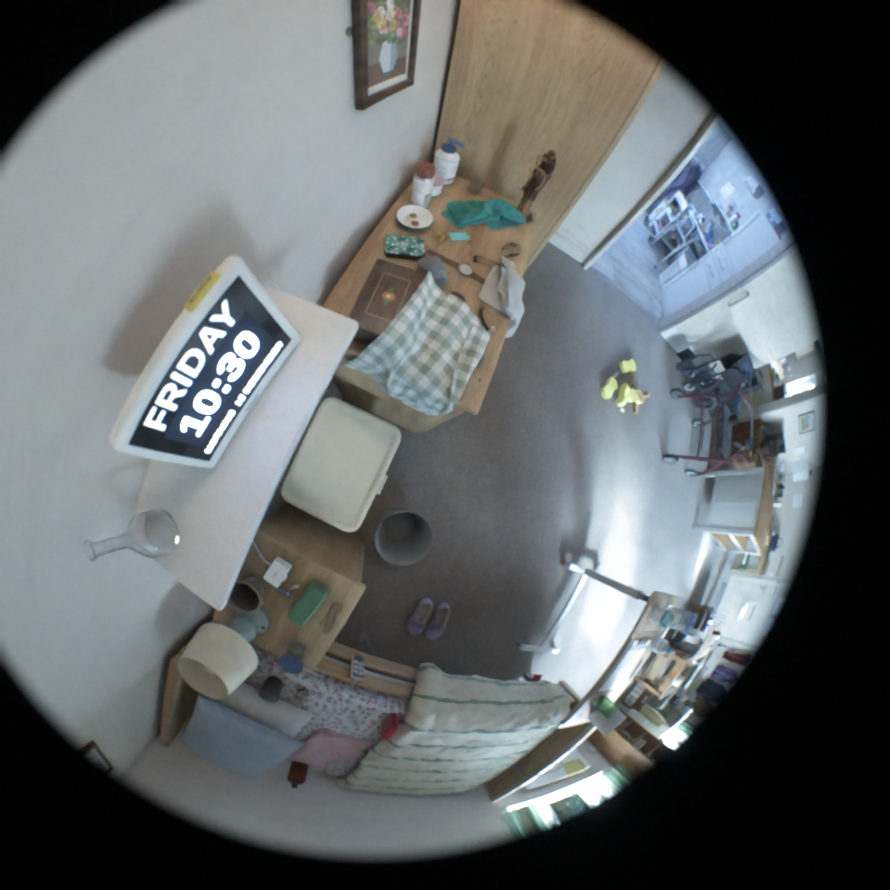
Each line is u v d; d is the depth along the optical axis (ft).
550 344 5.178
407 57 0.876
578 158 1.638
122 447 0.608
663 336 5.278
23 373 0.339
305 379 1.162
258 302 0.838
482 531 4.578
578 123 1.229
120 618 0.949
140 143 0.346
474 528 4.589
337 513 3.068
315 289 2.093
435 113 1.963
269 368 1.081
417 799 1.402
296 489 3.108
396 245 2.245
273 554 2.615
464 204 2.368
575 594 4.008
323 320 1.206
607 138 1.162
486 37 0.715
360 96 0.944
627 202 3.183
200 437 0.914
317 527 3.890
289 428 1.128
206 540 1.041
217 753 1.111
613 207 3.568
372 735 2.184
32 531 0.393
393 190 2.382
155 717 1.235
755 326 1.871
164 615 1.536
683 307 4.260
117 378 0.763
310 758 1.949
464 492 4.701
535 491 4.689
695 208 3.366
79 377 0.580
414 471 4.762
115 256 0.535
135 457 0.991
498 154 2.190
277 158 0.915
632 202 3.084
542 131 1.590
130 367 0.811
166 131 0.390
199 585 1.000
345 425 3.232
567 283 5.466
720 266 2.554
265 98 0.585
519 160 2.123
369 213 2.213
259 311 0.865
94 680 0.498
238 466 1.100
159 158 0.450
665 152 1.403
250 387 1.038
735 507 2.716
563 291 5.419
